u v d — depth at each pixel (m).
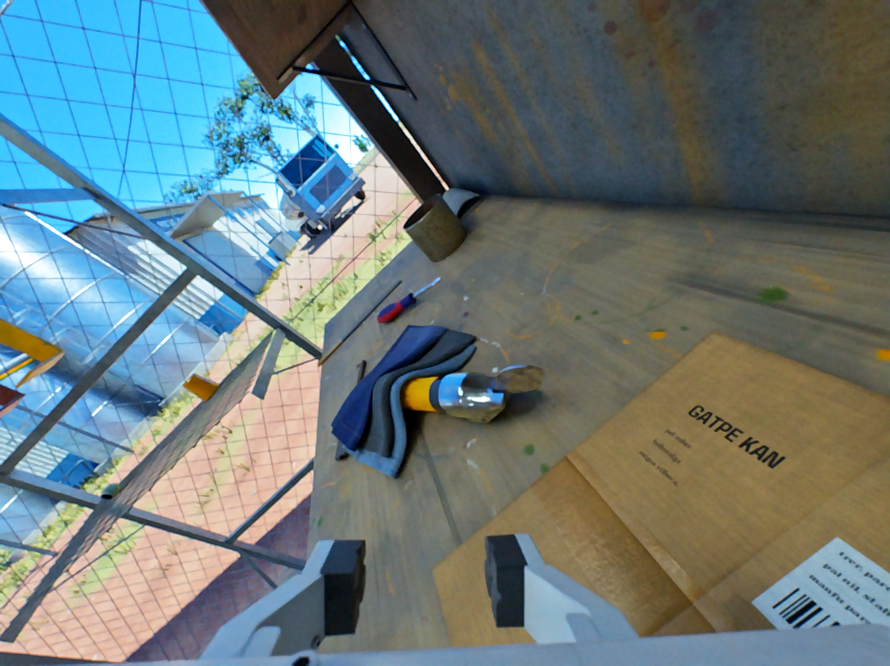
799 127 0.223
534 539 0.230
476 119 0.573
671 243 0.327
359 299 0.943
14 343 0.543
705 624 0.157
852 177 0.220
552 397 0.303
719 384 0.217
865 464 0.156
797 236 0.251
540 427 0.291
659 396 0.237
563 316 0.361
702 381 0.225
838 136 0.210
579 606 0.075
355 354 0.691
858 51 0.177
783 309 0.225
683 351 0.252
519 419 0.311
